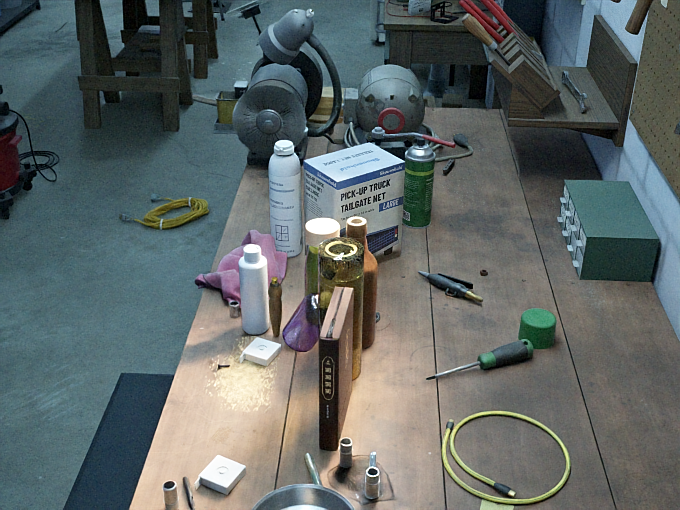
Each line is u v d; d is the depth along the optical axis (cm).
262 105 209.7
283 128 212.3
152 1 708.6
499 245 189.4
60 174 427.5
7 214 384.6
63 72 557.1
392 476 129.8
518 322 164.4
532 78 198.3
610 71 210.9
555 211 203.4
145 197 407.1
